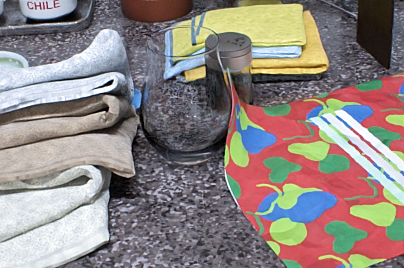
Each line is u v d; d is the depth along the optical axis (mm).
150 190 757
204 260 674
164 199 745
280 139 815
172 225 714
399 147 794
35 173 705
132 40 1018
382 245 675
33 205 702
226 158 753
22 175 704
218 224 712
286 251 676
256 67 896
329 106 863
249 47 830
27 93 751
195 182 764
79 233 689
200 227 710
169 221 718
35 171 707
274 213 719
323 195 736
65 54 996
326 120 841
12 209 701
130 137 784
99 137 740
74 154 715
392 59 947
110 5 1112
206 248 686
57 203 694
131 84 882
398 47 972
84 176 736
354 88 890
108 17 1079
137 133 839
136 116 844
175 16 1059
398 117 839
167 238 699
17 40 1037
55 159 716
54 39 1033
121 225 717
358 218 707
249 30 938
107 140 739
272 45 914
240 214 722
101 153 719
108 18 1076
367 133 817
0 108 738
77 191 700
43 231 692
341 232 692
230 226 709
